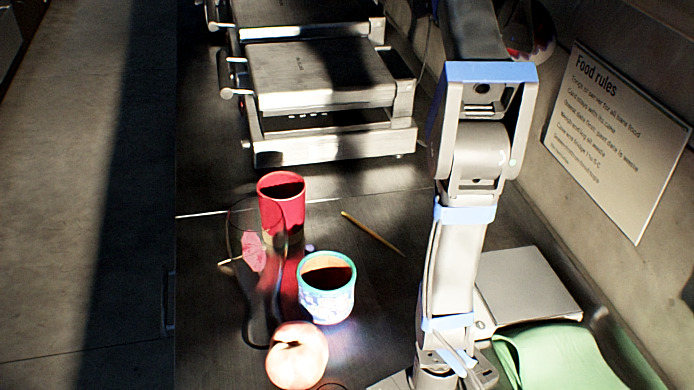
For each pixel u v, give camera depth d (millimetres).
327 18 1362
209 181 1157
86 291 2091
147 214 2440
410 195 1140
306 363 741
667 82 699
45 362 1849
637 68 746
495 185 591
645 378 778
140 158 2765
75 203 2484
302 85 1095
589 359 816
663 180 718
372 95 1114
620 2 763
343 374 810
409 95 1187
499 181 581
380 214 1091
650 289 769
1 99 3150
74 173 2655
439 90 556
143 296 2080
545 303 889
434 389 751
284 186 1023
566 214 943
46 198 2505
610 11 784
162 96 3253
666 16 370
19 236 2310
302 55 1201
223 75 1114
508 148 564
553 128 944
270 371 754
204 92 1451
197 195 1121
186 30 1758
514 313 872
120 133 2935
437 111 568
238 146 1261
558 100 921
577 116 876
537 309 879
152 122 3029
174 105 3177
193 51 1641
